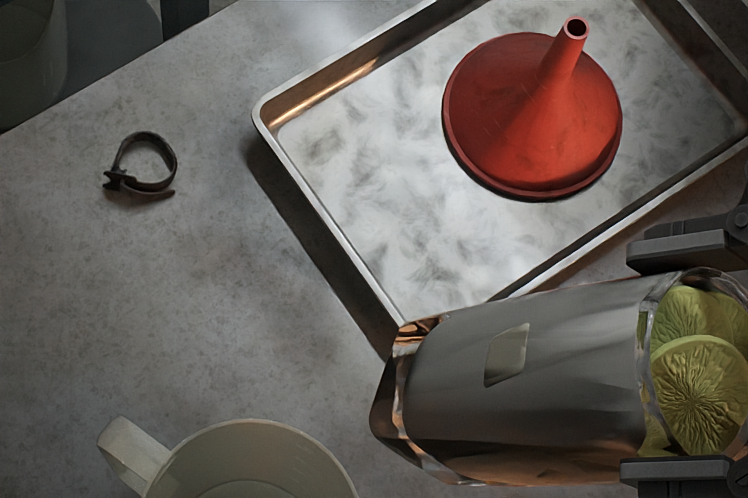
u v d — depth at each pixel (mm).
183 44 1015
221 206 967
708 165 955
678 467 443
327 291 946
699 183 987
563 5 1038
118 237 955
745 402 475
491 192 977
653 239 483
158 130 987
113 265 947
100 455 897
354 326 937
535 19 1032
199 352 926
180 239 956
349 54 982
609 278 957
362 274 915
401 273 951
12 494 885
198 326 933
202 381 918
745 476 425
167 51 1012
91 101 994
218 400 914
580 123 951
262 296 943
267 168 979
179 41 1016
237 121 993
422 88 1007
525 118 944
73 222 958
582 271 958
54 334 927
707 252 470
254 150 984
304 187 938
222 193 971
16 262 945
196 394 915
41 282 941
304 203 970
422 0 1037
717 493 436
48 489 887
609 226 966
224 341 929
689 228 480
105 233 956
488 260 957
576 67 956
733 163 994
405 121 996
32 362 919
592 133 961
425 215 968
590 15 1035
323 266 953
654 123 1003
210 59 1011
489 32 1027
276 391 917
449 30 1026
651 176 986
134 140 977
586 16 1035
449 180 979
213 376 920
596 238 931
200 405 912
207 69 1008
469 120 971
